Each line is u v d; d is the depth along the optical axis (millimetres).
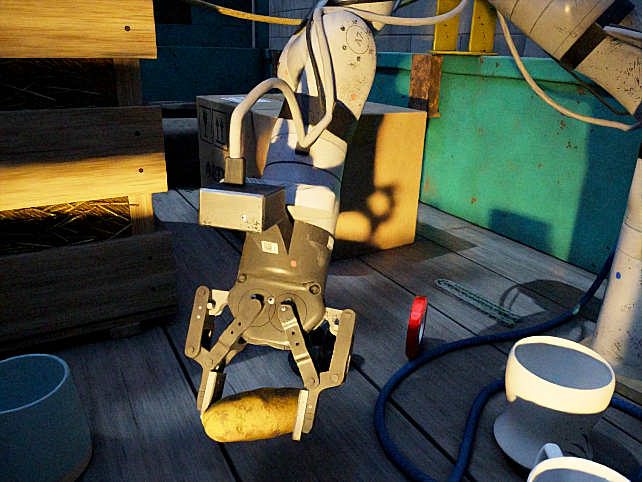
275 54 1767
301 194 355
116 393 539
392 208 927
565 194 899
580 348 454
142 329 663
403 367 583
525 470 449
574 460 341
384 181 895
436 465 458
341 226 874
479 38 1009
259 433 374
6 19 470
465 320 710
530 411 415
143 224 616
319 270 398
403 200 935
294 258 386
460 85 1082
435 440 487
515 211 1005
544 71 886
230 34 1957
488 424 509
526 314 731
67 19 496
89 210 574
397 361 610
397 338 660
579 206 878
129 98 561
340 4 451
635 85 537
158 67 1793
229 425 364
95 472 437
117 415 506
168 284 648
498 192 1036
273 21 843
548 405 401
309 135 399
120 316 636
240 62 1934
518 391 422
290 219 392
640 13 1778
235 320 397
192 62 1846
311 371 382
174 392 544
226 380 568
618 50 521
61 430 402
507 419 451
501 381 562
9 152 508
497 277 851
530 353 473
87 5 501
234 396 386
